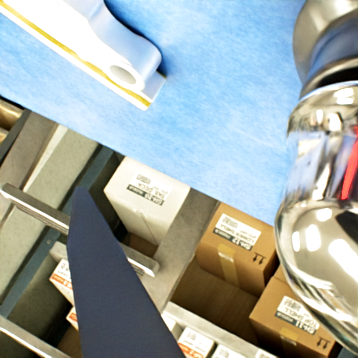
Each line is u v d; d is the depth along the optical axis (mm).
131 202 2431
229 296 2689
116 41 182
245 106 189
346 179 115
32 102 271
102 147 2514
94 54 187
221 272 2551
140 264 1658
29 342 1669
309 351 2225
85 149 2422
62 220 1724
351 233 113
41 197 2307
